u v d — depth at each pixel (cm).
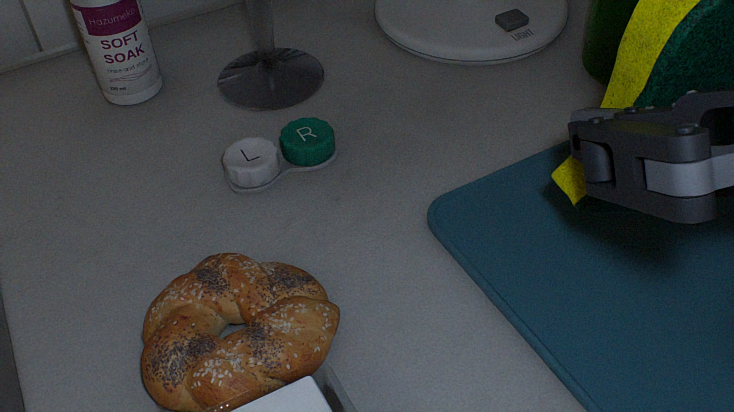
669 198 19.3
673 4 24.3
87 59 53.6
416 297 36.2
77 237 40.2
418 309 35.6
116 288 37.4
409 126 46.1
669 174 19.1
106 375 33.6
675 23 24.1
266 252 38.8
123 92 48.0
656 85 25.3
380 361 33.6
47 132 47.3
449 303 35.8
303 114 47.5
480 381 32.6
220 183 42.9
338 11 57.0
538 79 49.2
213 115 47.8
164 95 49.8
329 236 39.4
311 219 40.4
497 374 32.8
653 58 25.1
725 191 22.4
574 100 47.3
